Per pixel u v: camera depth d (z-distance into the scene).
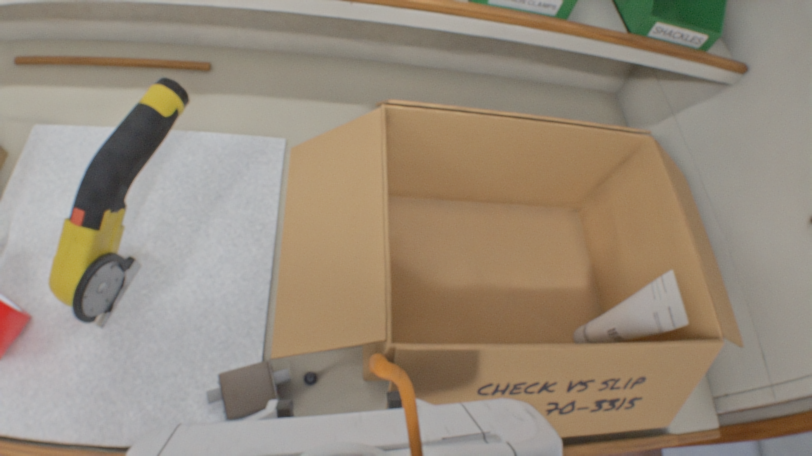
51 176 0.488
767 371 0.439
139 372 0.413
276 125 0.582
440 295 0.507
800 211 0.412
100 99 0.554
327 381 0.446
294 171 0.438
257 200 0.522
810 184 0.400
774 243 0.443
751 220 0.475
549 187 0.549
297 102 0.606
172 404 0.406
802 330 0.401
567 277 0.548
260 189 0.530
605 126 0.448
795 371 0.404
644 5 0.439
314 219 0.396
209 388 0.419
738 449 1.406
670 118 0.613
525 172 0.517
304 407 0.430
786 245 0.428
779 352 0.426
